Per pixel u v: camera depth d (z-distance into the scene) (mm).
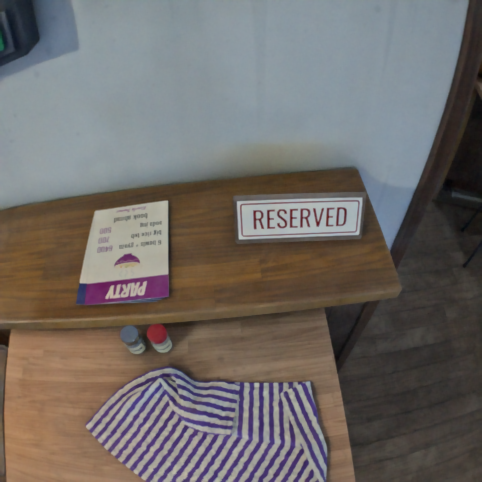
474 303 1771
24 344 837
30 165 478
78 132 450
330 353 818
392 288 429
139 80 404
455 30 358
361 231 467
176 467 673
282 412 741
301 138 502
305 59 404
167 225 490
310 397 747
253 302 426
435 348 1648
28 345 836
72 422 726
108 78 394
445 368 1583
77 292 439
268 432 702
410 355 1640
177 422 731
